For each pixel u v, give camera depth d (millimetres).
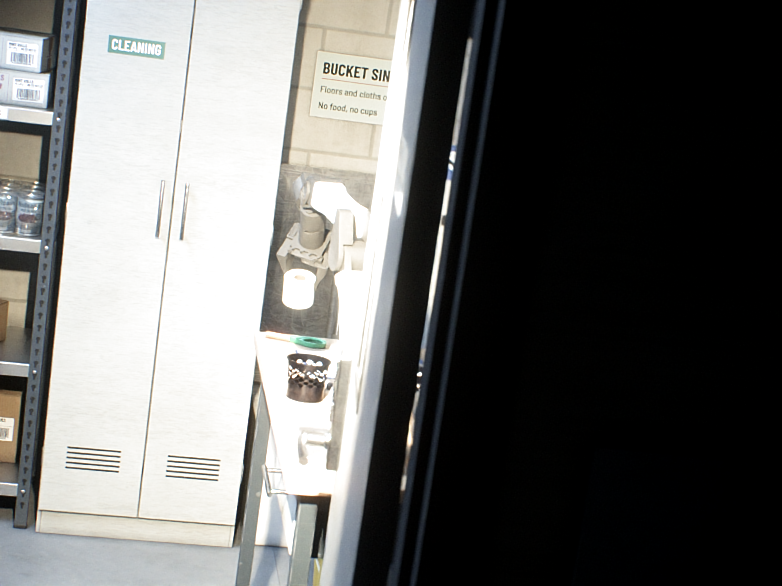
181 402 4928
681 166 1834
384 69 5275
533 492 1902
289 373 3575
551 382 1873
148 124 4714
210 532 5060
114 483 4957
